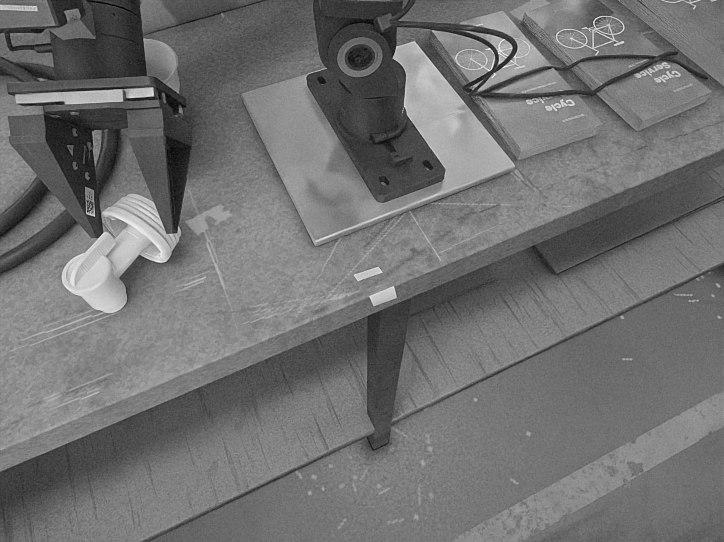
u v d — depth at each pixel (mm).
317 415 1050
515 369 1330
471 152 517
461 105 551
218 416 1048
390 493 1179
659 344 1366
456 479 1195
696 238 1273
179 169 419
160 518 953
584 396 1295
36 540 934
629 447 1231
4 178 510
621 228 1269
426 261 463
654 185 530
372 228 481
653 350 1358
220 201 496
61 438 407
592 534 1138
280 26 634
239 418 1046
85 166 404
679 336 1378
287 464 1001
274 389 1077
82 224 406
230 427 1037
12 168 517
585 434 1247
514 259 1241
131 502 966
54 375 408
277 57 605
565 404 1284
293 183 496
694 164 532
